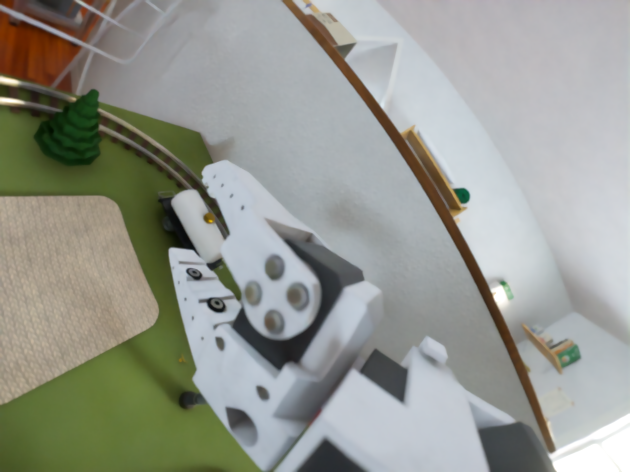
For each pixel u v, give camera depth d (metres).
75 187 0.190
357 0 2.232
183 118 0.535
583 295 1.464
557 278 1.757
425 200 0.378
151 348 0.183
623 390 0.821
